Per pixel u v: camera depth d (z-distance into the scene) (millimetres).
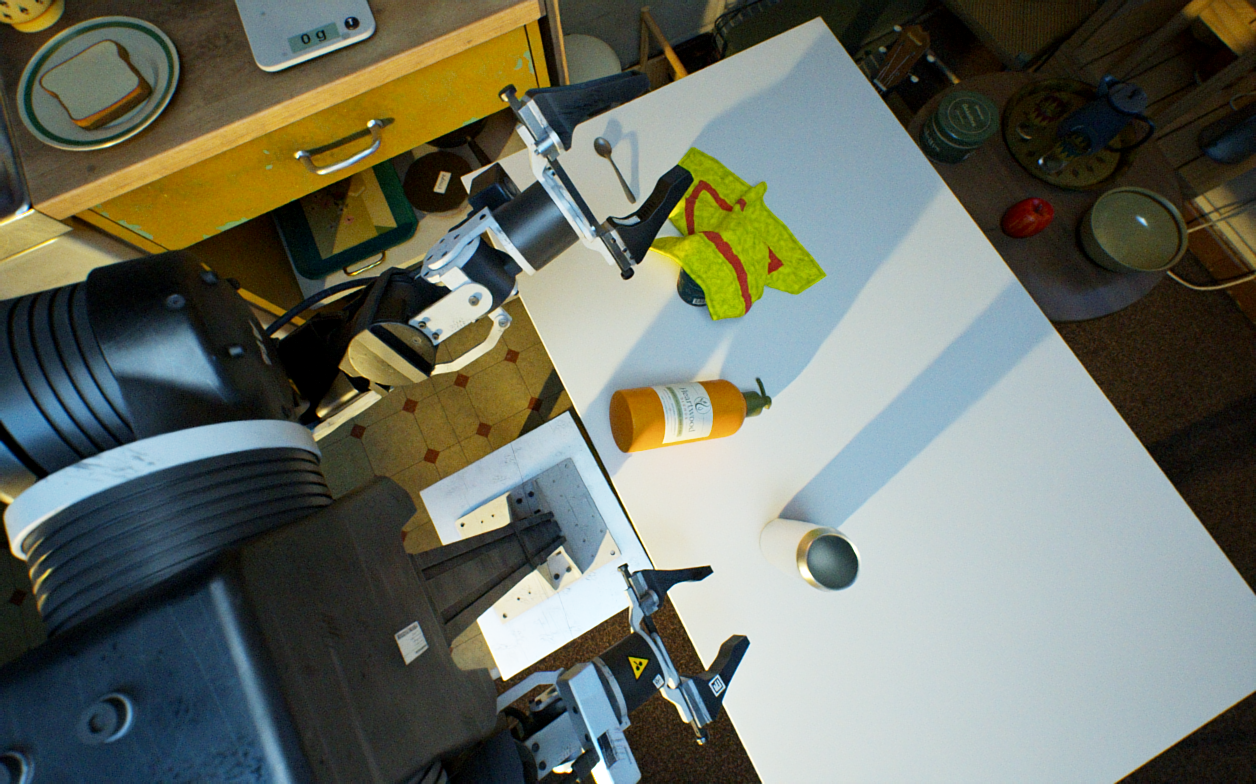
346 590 194
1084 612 634
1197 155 1097
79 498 168
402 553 251
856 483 674
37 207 559
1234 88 1134
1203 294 1466
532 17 636
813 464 680
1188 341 1434
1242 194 1347
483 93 729
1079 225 1029
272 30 587
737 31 1350
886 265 744
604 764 361
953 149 1017
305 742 142
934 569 648
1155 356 1426
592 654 1267
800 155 788
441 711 212
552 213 365
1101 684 616
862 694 616
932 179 776
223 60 600
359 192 1118
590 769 362
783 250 746
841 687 618
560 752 392
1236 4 906
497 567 454
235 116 582
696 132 800
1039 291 998
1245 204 1343
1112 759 598
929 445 684
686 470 680
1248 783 1189
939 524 660
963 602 639
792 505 668
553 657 1267
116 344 186
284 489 204
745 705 615
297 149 669
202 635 143
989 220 1034
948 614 636
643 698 448
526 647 840
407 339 376
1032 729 606
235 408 204
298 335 387
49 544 168
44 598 170
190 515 177
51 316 189
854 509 666
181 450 183
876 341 718
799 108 808
